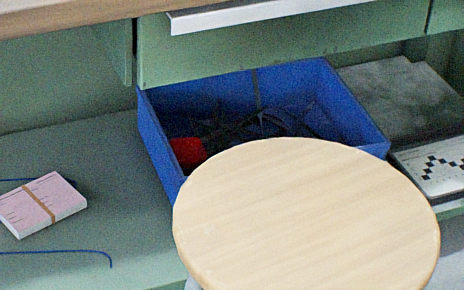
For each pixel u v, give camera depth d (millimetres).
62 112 1941
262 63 1192
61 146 1854
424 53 2038
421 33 1241
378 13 1197
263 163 1138
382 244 1015
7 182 1772
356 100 1740
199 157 1684
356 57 2082
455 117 1879
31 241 1641
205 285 994
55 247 1626
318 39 1195
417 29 1234
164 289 1552
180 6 1066
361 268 987
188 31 1096
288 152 1153
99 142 1859
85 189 1747
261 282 979
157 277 1558
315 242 1023
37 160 1822
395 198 1075
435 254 997
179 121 1878
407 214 1051
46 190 1717
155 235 1640
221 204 1081
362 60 2093
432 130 1799
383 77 2005
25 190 1718
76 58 1869
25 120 1927
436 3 1215
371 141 1686
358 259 998
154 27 1111
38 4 1015
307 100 1917
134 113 1933
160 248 1614
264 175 1119
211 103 1867
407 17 1216
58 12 1026
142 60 1136
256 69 1838
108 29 1203
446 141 1804
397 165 1731
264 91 1877
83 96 1931
